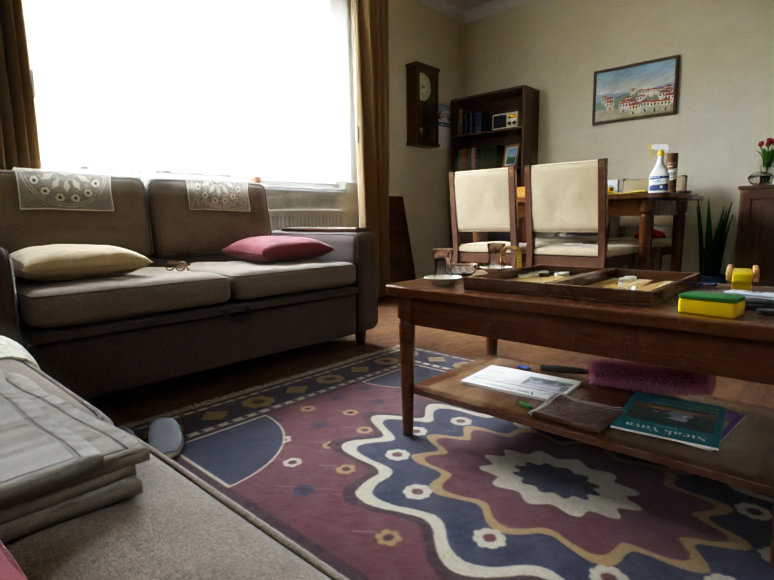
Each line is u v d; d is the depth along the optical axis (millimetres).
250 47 3134
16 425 413
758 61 3425
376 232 3827
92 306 1592
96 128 2600
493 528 1043
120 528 327
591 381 1477
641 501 1135
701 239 3571
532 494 1169
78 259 1693
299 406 1744
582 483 1215
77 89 2462
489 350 1808
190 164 2923
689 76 3702
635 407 1274
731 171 3594
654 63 3828
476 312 1282
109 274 1784
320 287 2288
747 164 3528
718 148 3631
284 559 302
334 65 3704
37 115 2342
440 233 4914
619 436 1127
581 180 2505
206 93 3015
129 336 1712
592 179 2470
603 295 1087
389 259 3975
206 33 2958
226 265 2273
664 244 3274
